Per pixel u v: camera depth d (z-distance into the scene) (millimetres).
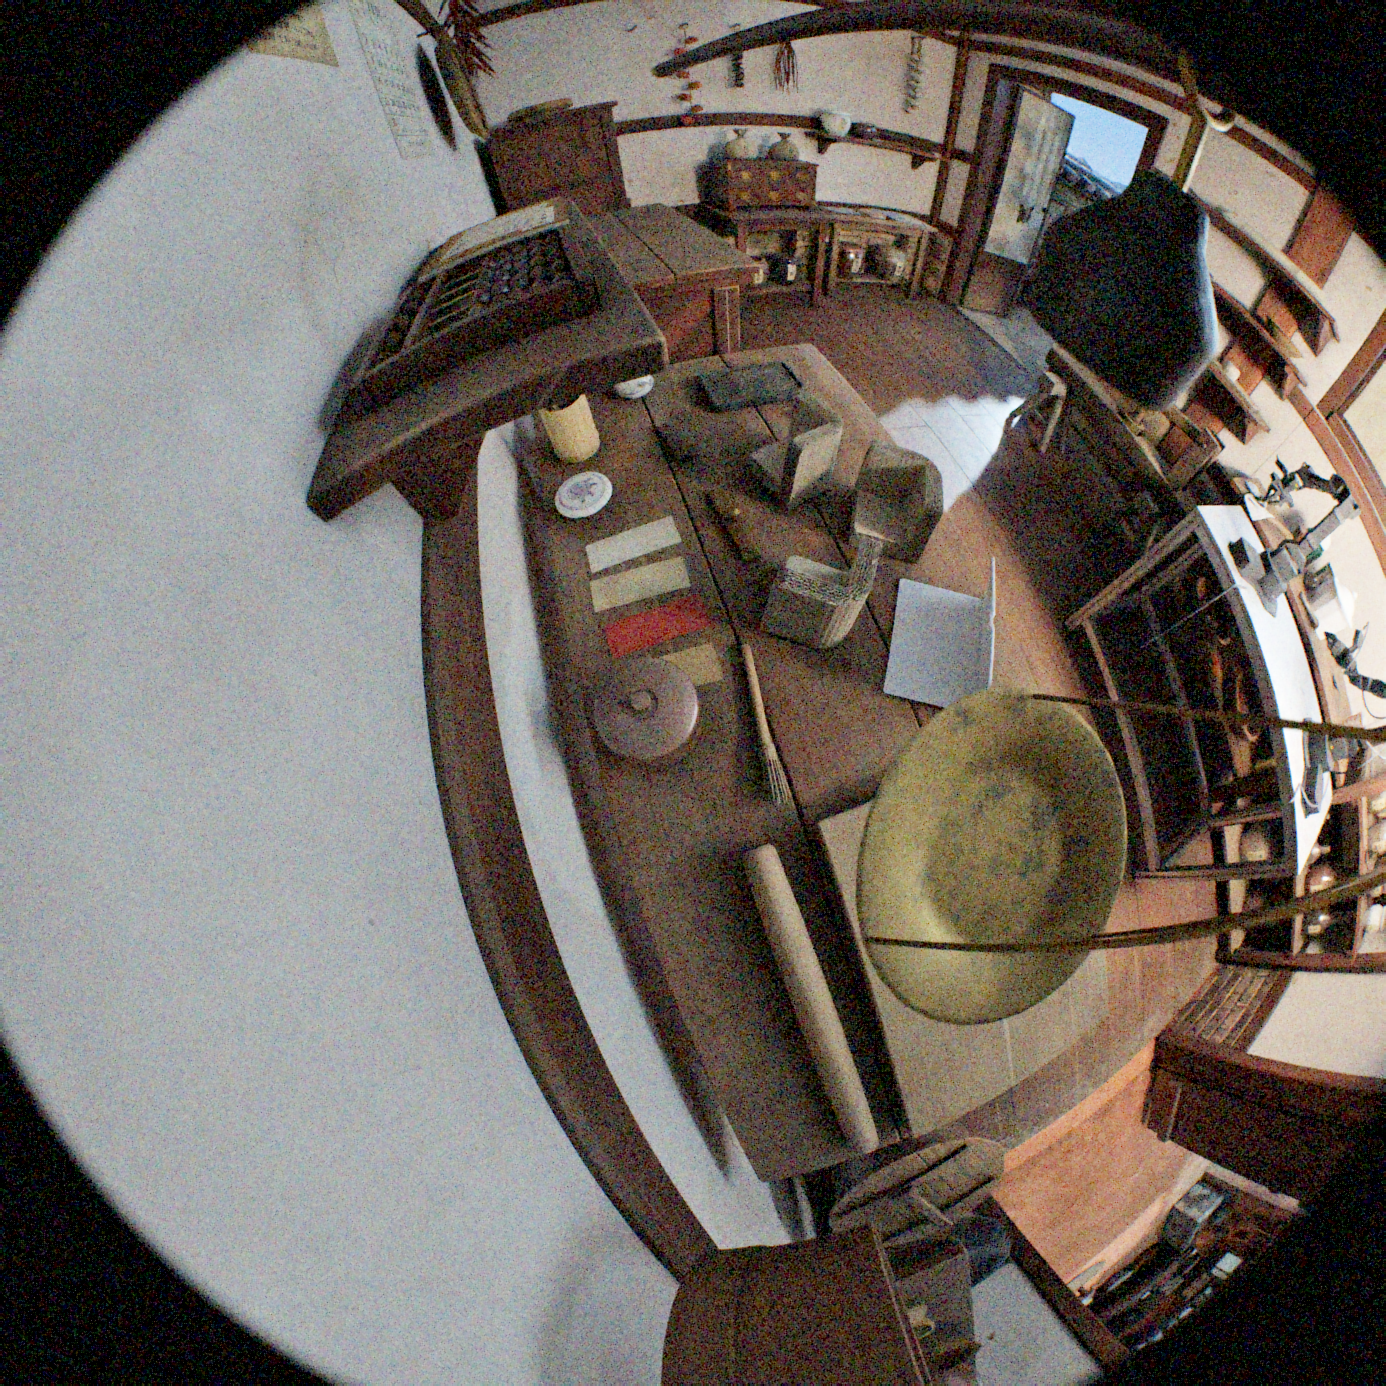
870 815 196
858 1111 334
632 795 495
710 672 531
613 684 435
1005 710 210
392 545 260
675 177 1227
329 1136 51
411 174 200
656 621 553
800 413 538
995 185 974
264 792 110
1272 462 519
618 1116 228
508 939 237
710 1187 295
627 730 420
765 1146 351
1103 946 72
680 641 544
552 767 494
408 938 165
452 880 228
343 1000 104
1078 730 201
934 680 505
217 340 63
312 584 167
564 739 577
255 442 113
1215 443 625
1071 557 1389
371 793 184
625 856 476
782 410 657
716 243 687
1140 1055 746
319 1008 89
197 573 85
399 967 148
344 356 184
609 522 601
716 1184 314
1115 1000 877
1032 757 212
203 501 84
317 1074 67
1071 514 1452
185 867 59
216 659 95
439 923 196
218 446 87
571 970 329
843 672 525
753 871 436
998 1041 345
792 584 435
